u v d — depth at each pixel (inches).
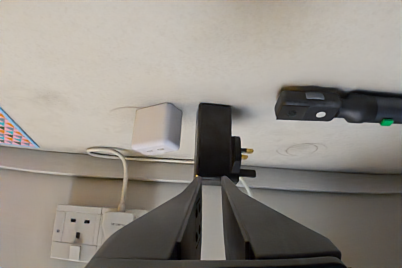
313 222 21.39
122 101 13.10
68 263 17.92
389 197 23.09
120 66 10.60
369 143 16.89
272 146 17.88
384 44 8.90
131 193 20.45
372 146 17.34
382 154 18.68
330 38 8.86
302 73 10.63
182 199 4.12
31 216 18.77
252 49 9.48
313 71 10.50
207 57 9.93
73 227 17.34
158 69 10.69
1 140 18.51
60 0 7.75
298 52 9.55
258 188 21.92
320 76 10.77
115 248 2.69
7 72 11.09
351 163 20.58
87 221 18.36
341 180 22.47
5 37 9.09
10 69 10.89
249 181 21.40
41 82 11.79
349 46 9.15
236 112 13.73
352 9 7.71
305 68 10.35
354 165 21.02
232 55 9.79
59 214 17.52
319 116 11.44
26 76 11.37
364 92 11.67
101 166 20.34
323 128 15.11
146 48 9.61
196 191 4.57
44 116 14.90
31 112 14.50
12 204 18.85
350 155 18.97
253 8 7.90
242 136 16.53
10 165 19.37
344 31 8.54
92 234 17.35
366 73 10.45
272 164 21.42
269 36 8.89
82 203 19.70
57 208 17.66
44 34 9.06
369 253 20.84
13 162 19.50
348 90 11.59
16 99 13.23
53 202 19.43
